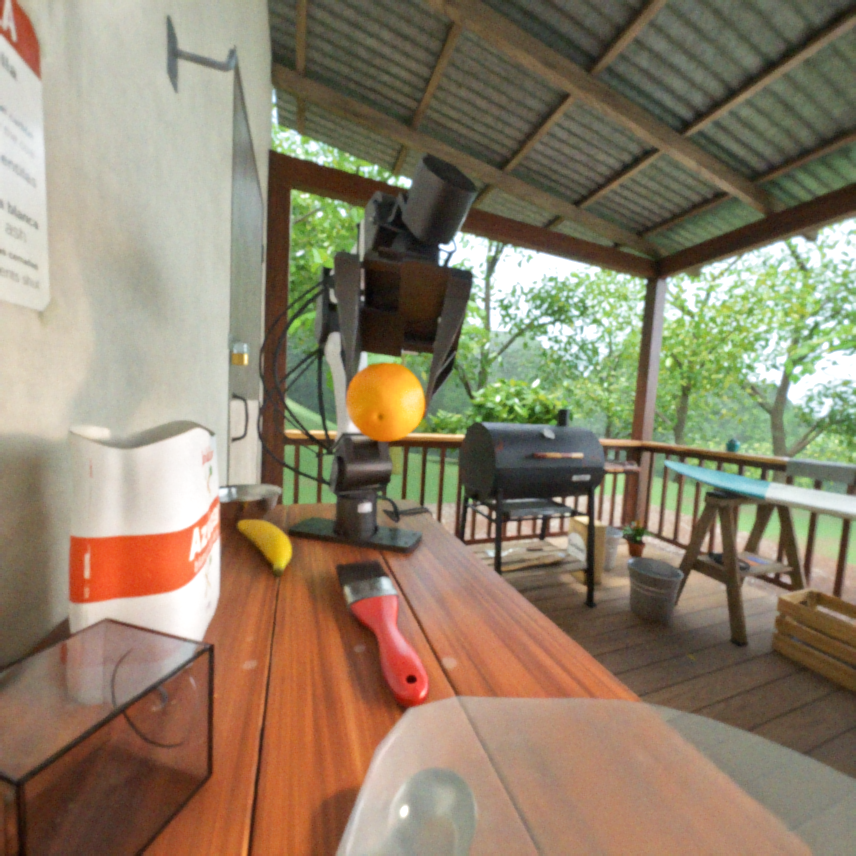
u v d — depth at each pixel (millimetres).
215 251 858
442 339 315
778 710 1407
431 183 322
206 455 305
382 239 406
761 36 1520
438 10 1501
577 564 2154
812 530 2127
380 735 231
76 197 331
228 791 193
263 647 306
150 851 166
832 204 2061
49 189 296
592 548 2104
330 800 192
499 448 1859
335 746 222
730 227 2759
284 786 198
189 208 655
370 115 2150
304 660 294
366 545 530
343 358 354
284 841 173
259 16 1470
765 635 1908
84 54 336
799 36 1497
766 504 2161
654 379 3139
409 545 522
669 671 1590
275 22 1781
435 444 2483
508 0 1541
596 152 2258
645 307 3153
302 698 256
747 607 2191
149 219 488
